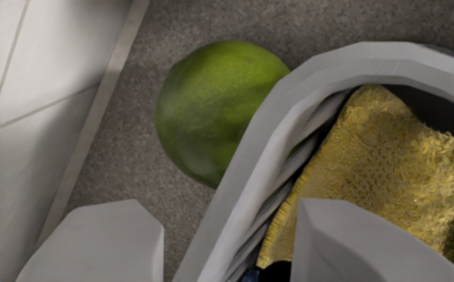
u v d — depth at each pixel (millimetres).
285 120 173
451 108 290
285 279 348
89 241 121
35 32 250
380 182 263
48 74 281
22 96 270
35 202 355
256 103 258
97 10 290
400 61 157
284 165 235
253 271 322
